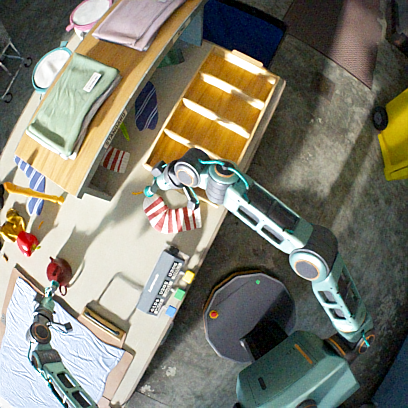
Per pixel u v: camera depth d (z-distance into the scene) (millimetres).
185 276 783
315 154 1746
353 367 1593
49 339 556
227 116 861
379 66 1849
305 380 530
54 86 547
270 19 1168
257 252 1678
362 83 1818
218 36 1507
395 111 1479
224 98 868
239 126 812
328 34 1855
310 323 1634
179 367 1596
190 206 668
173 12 607
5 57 1817
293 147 1747
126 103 577
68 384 477
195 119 859
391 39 1842
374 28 1905
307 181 1727
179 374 1590
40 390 747
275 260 1675
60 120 531
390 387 1335
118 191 839
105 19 568
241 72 879
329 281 491
